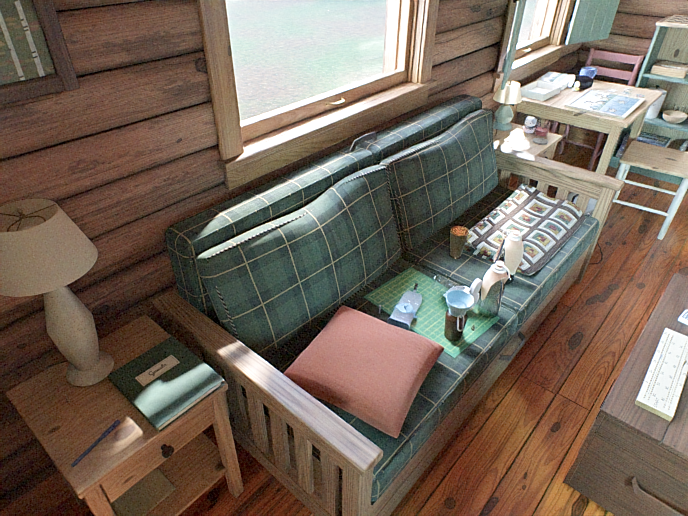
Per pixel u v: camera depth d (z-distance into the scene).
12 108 1.164
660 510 1.553
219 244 1.553
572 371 2.236
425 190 2.201
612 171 3.928
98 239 1.483
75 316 1.292
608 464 1.609
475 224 2.433
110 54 1.281
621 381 1.622
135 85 1.359
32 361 1.479
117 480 1.255
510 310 1.923
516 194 2.535
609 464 1.607
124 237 1.530
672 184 3.749
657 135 3.878
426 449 1.673
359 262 1.903
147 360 1.454
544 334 2.427
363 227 1.906
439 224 2.311
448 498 1.753
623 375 1.643
